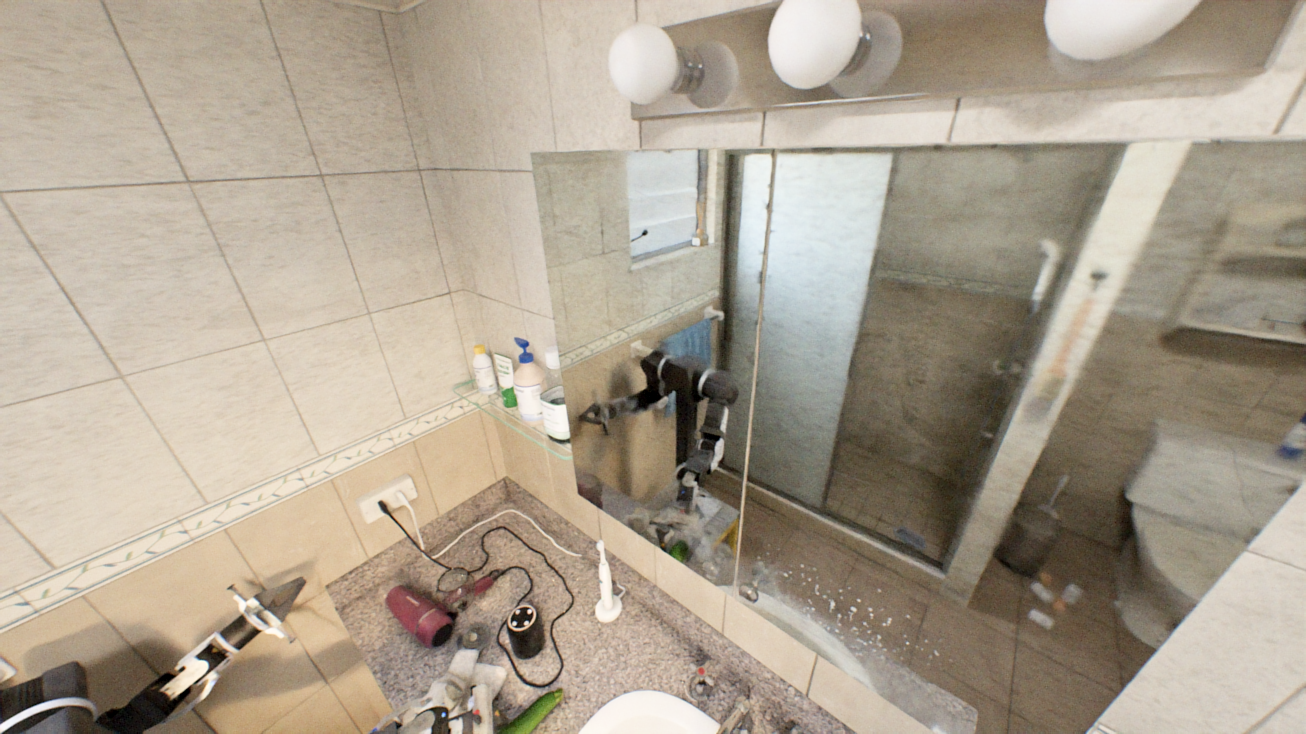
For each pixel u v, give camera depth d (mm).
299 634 1127
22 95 623
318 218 919
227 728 1059
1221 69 297
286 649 1113
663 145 631
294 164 867
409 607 1091
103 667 857
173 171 750
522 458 1373
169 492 860
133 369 778
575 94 701
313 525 1080
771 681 917
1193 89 324
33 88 628
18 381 688
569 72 692
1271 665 415
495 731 918
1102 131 360
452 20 825
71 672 689
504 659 1047
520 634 999
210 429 881
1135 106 344
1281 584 391
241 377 896
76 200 683
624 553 1170
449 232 1135
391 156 989
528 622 1016
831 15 344
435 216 1098
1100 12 256
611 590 1107
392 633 1110
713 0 516
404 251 1065
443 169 1047
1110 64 326
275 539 1025
